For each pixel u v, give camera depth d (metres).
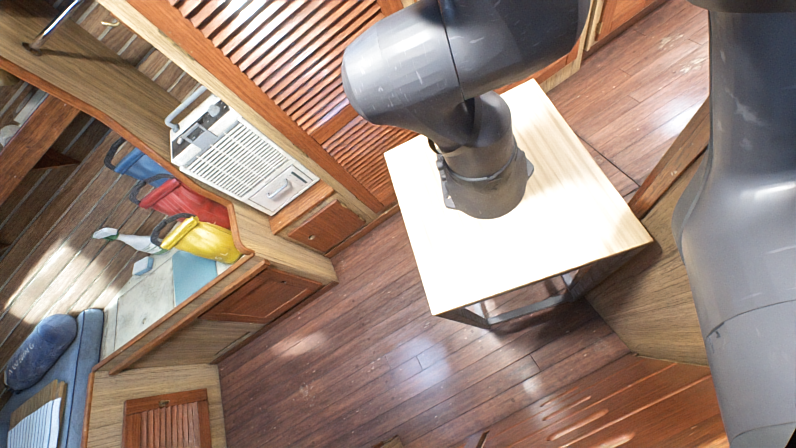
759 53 0.107
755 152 0.133
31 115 0.917
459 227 0.591
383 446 1.107
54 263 1.285
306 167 1.227
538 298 1.203
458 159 0.422
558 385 1.074
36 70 0.774
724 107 0.129
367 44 0.296
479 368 1.198
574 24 0.253
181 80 1.263
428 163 0.677
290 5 0.697
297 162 1.173
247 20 0.687
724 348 0.127
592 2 1.198
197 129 0.964
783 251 0.123
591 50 1.474
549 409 0.836
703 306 0.147
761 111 0.120
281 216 1.331
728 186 0.150
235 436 1.535
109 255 1.392
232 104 0.822
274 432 1.456
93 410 1.189
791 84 0.109
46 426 1.102
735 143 0.136
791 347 0.104
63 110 0.956
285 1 0.681
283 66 0.796
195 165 1.003
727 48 0.113
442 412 1.194
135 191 1.040
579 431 0.569
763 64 0.109
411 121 0.339
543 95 0.620
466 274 0.552
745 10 0.080
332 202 1.320
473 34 0.255
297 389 1.490
